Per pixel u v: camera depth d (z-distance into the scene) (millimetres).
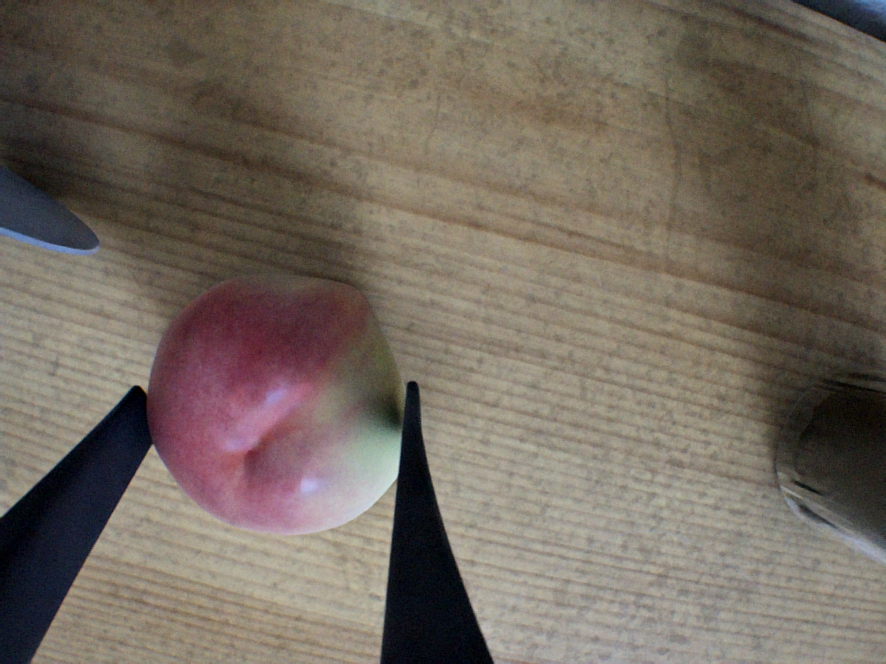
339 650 249
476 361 245
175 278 236
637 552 254
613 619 255
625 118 243
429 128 239
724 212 248
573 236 245
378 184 239
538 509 250
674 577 256
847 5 287
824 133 249
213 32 231
